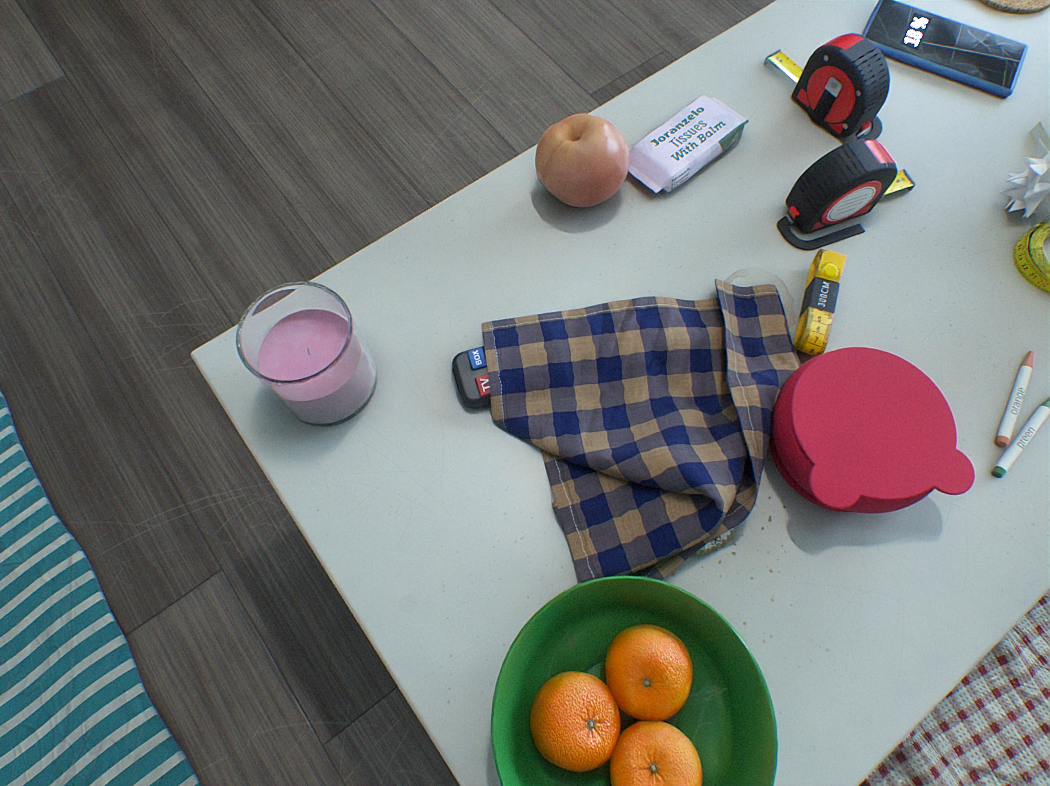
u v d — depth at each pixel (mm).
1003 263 583
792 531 494
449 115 1240
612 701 413
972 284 575
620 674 414
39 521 939
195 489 967
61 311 1082
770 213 605
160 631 892
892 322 561
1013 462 508
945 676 455
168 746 829
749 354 539
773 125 645
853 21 699
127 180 1185
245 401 536
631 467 481
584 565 476
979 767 823
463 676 457
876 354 484
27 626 886
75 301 1089
